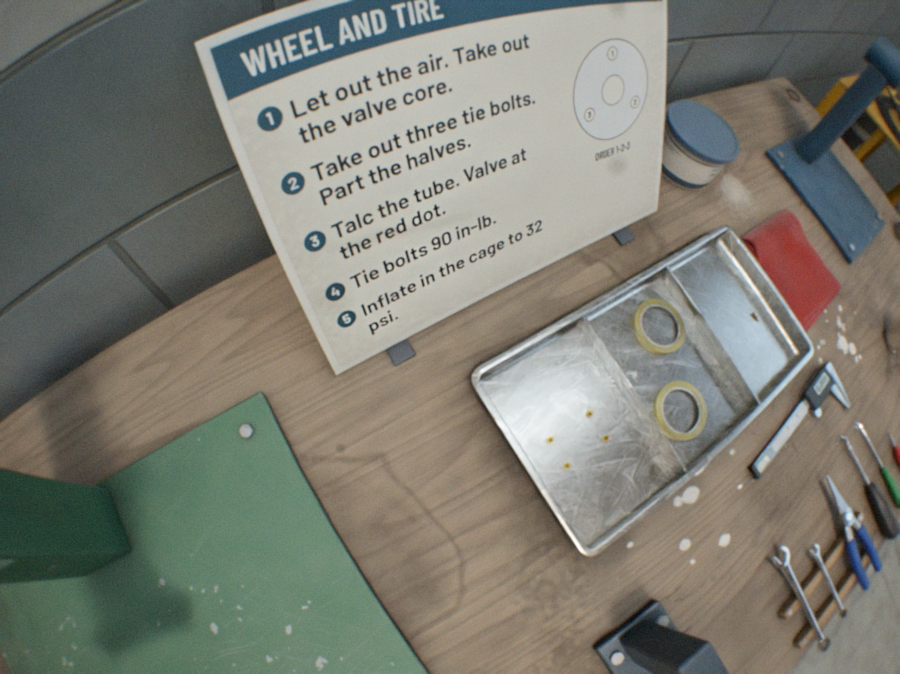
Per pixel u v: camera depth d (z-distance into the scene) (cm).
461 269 45.4
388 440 44.0
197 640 33.4
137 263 40.2
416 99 32.8
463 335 48.6
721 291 54.7
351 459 42.9
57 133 23.2
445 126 35.5
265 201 31.3
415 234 40.2
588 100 41.0
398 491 42.5
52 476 36.8
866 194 70.5
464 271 45.7
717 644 39.9
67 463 37.7
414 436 44.5
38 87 19.2
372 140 33.0
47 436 38.1
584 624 39.9
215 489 38.9
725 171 63.6
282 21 24.2
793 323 52.3
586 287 52.5
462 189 40.0
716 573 42.8
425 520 41.9
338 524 40.7
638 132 47.0
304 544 38.5
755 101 73.3
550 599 40.5
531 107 38.4
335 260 37.4
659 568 42.5
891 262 64.8
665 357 50.4
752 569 43.3
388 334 45.1
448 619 38.8
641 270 54.4
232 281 47.4
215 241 45.6
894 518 44.6
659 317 52.0
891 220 69.6
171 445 39.5
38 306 34.1
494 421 45.2
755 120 70.7
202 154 34.9
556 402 47.0
